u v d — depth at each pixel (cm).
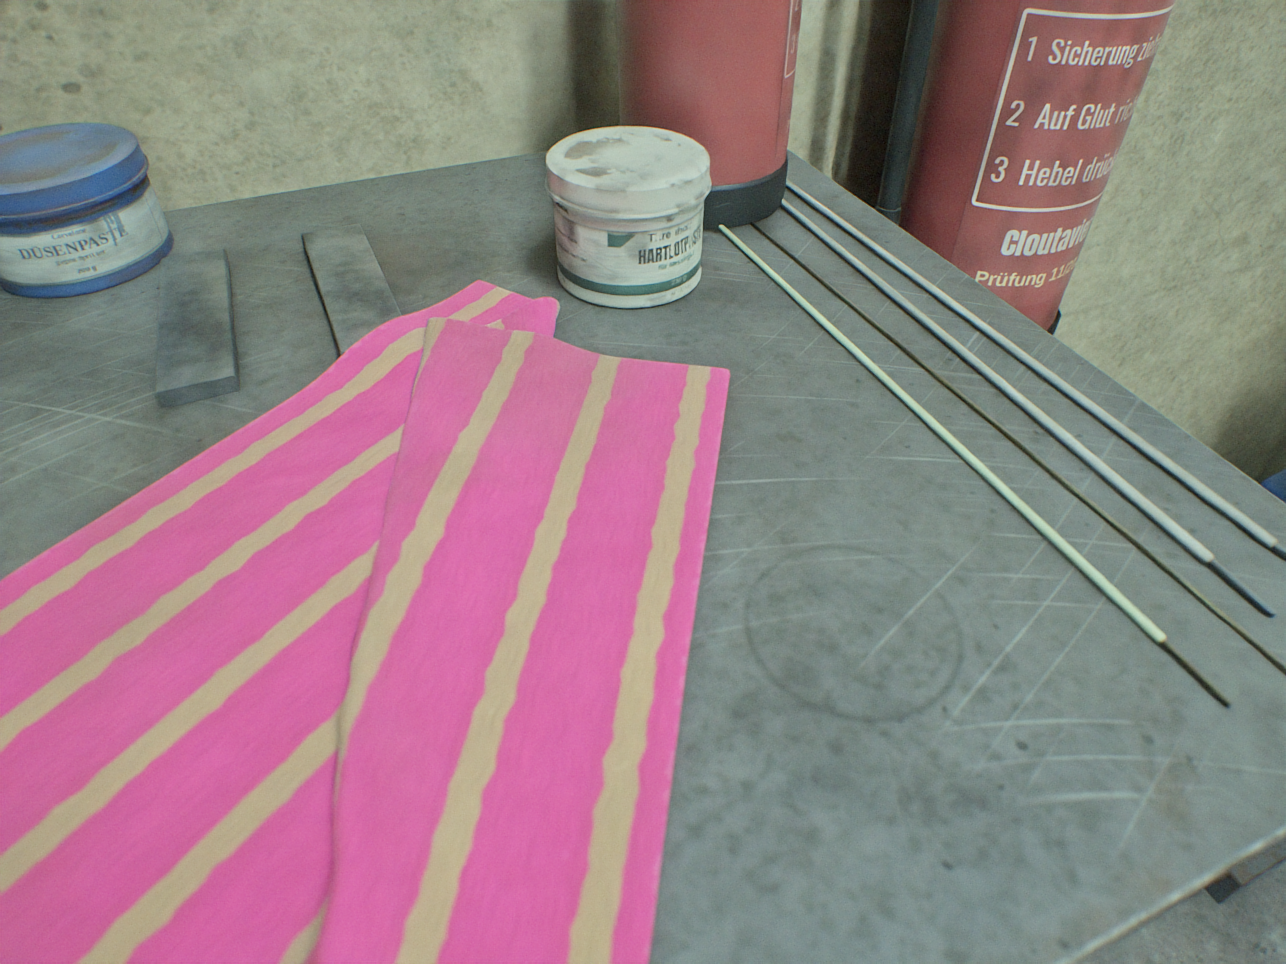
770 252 42.8
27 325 36.9
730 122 40.8
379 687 21.4
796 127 61.4
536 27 49.6
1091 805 20.9
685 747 22.0
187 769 21.0
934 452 31.1
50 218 36.3
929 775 21.5
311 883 19.0
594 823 20.2
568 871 19.4
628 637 24.4
